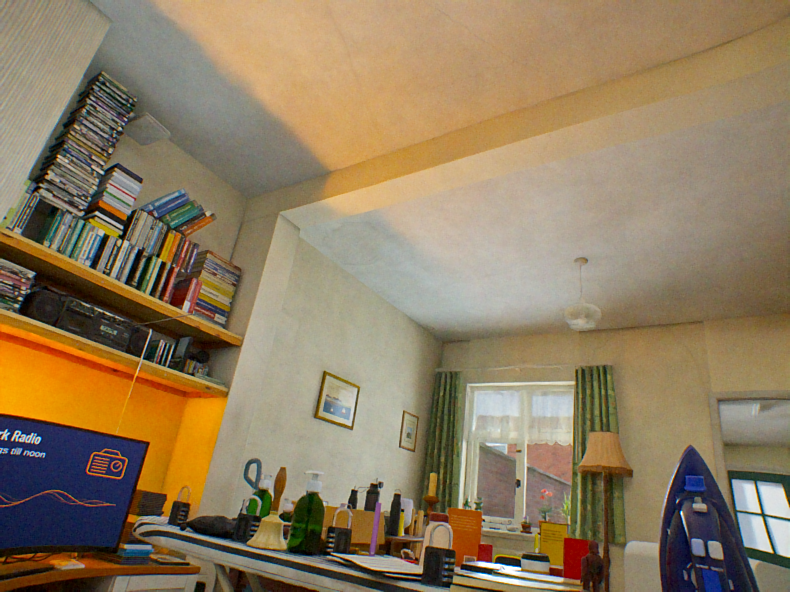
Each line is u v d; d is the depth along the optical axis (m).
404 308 4.682
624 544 3.735
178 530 1.042
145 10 2.040
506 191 2.859
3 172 1.701
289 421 3.347
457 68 2.129
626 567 1.434
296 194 2.992
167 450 2.584
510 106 2.284
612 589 3.649
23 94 1.788
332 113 2.468
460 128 2.450
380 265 3.917
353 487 3.837
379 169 2.661
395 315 4.662
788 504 6.699
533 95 2.208
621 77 2.046
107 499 1.832
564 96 2.172
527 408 4.620
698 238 3.038
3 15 1.798
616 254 3.336
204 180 2.997
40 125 1.816
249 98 2.446
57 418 2.153
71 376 2.227
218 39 2.137
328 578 0.805
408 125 2.476
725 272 3.359
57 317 1.922
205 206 2.980
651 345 4.255
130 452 1.924
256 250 2.968
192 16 2.041
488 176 2.454
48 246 1.930
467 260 3.664
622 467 3.467
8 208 1.698
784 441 6.574
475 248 3.490
